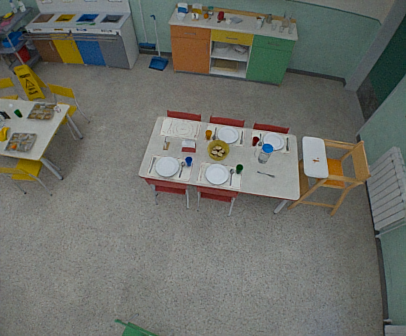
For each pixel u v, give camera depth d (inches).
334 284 93.17
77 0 130.95
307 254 99.26
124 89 144.42
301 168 104.67
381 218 95.60
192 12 120.60
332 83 156.95
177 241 99.87
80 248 96.09
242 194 112.19
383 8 111.30
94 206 105.81
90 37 126.65
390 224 93.09
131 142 124.48
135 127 129.66
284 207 109.80
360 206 111.53
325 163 85.79
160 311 86.12
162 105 138.79
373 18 117.71
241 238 101.71
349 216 108.71
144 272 92.99
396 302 81.58
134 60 156.62
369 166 113.07
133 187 111.50
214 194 96.75
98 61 149.47
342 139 132.18
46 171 113.49
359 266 97.02
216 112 137.86
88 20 141.38
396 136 99.10
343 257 98.92
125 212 105.18
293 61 152.46
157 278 92.12
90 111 134.37
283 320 86.07
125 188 111.05
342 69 150.59
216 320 85.47
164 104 139.26
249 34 122.76
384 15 111.52
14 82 146.28
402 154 93.97
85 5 133.74
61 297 85.85
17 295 84.20
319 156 87.27
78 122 129.95
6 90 142.29
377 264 97.49
